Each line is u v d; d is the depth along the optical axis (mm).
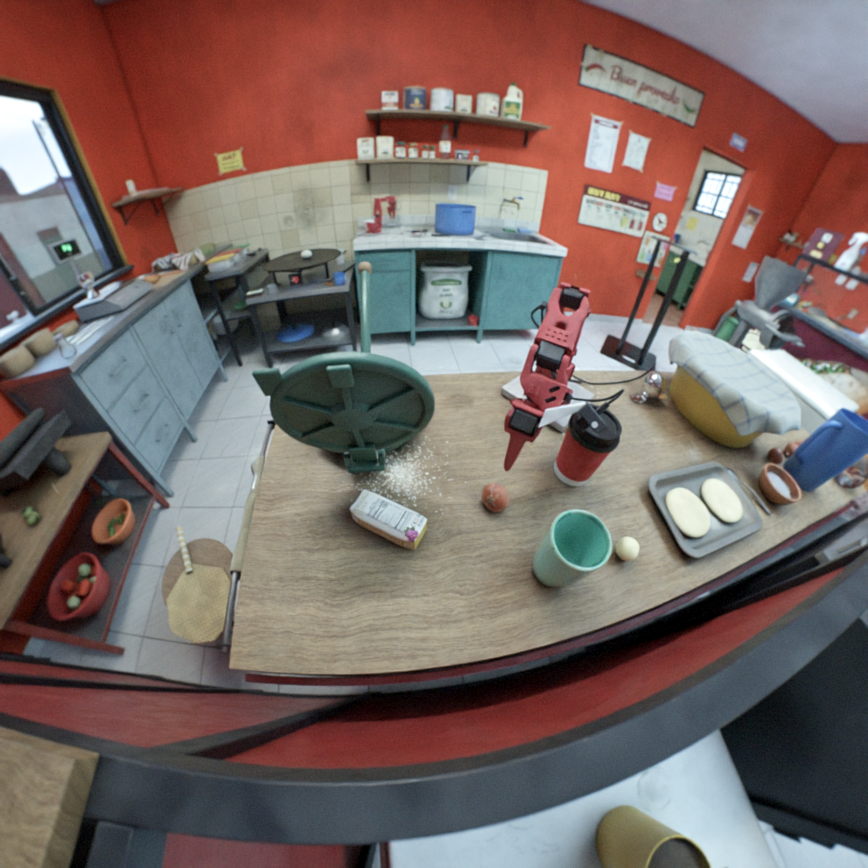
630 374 731
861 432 313
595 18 1034
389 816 83
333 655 303
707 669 128
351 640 318
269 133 1481
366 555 399
